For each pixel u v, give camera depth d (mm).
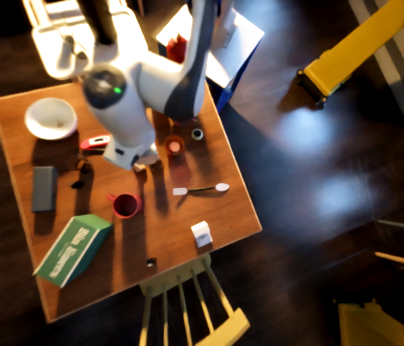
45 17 774
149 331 1281
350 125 1737
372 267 1553
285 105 1686
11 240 1261
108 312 1267
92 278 635
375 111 1794
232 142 1568
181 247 685
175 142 716
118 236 664
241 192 746
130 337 1262
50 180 632
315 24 1860
